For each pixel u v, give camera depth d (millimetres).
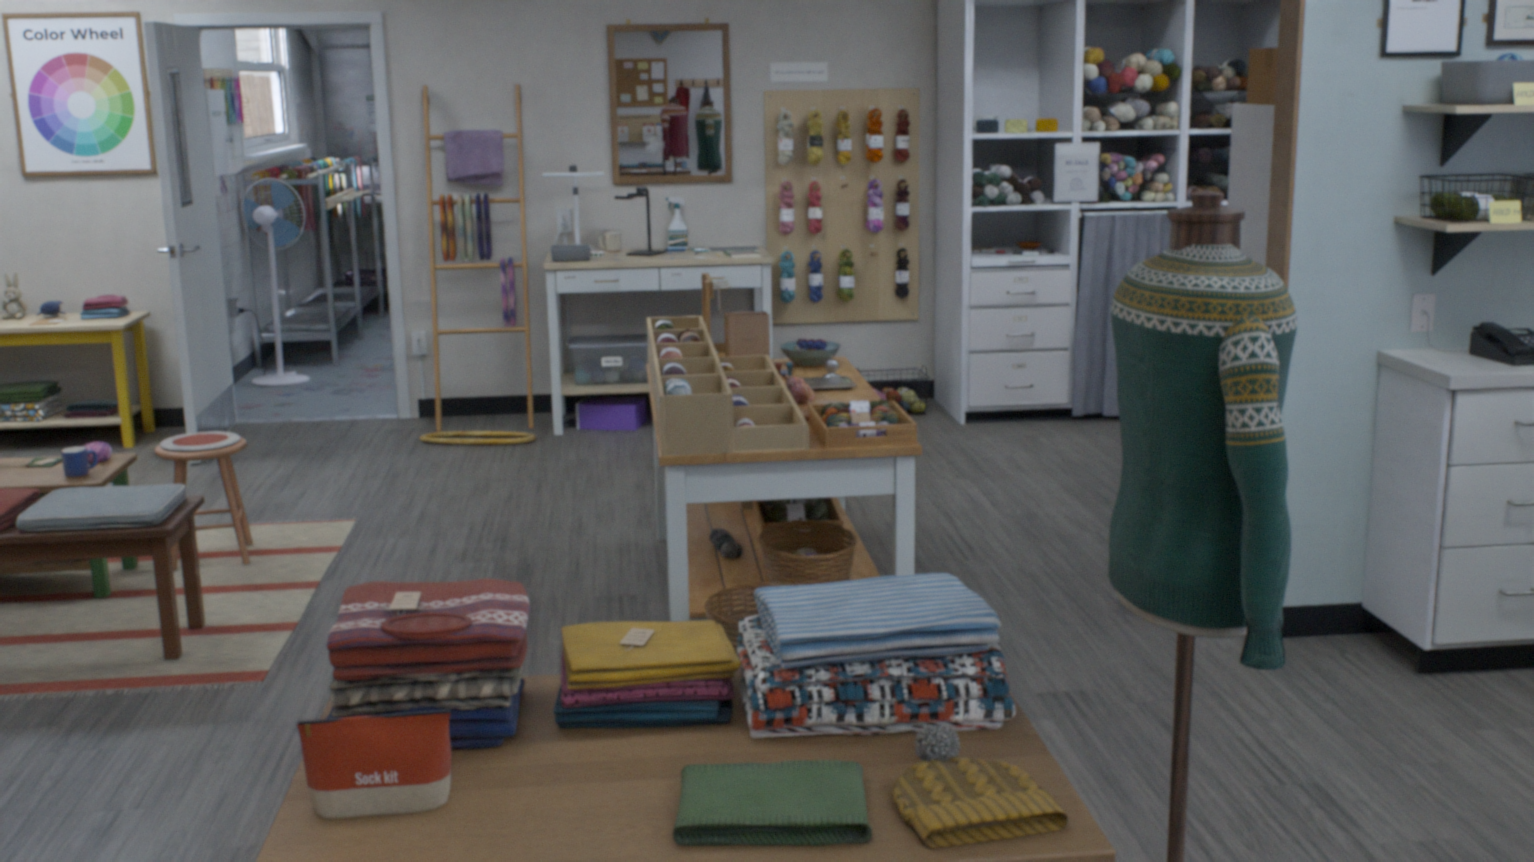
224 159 8391
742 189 7937
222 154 8352
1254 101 4718
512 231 7861
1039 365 7610
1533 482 4258
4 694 4430
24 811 3720
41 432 7823
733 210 7956
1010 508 6165
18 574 5524
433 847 2080
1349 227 4448
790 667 2387
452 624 2368
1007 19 7856
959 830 2082
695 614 4448
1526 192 4393
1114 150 8067
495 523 6077
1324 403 4562
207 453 5456
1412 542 4404
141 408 7751
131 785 3849
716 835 2085
